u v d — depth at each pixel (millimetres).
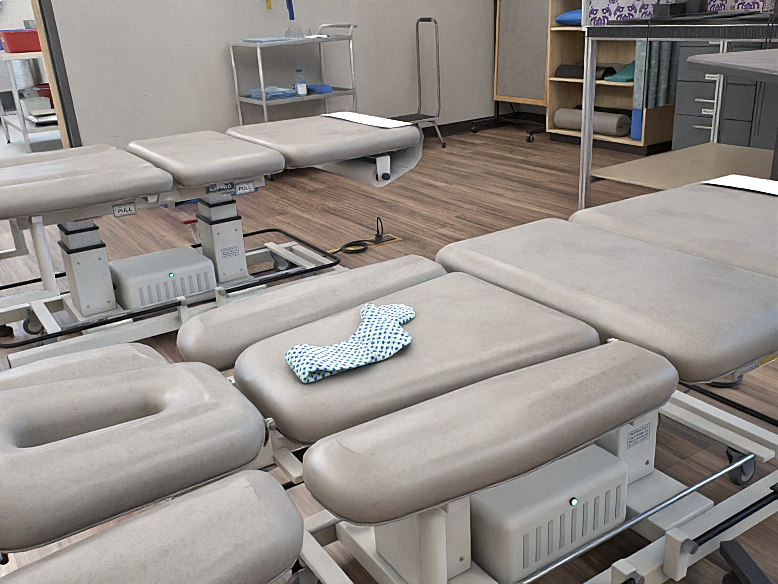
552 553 1447
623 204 1898
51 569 780
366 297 1463
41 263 2370
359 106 5703
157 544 807
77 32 4551
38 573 776
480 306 1336
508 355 1185
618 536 1643
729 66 1267
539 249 1607
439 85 5637
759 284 1367
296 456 1141
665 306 1297
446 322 1280
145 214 4398
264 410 1133
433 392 1126
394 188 4661
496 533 1374
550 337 1224
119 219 4324
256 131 3048
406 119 5656
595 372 1089
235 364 1234
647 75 4626
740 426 1851
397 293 1427
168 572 785
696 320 1240
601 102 5771
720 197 1898
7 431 987
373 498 896
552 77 5597
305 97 4909
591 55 3529
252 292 2861
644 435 1611
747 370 1354
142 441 950
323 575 1390
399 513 914
